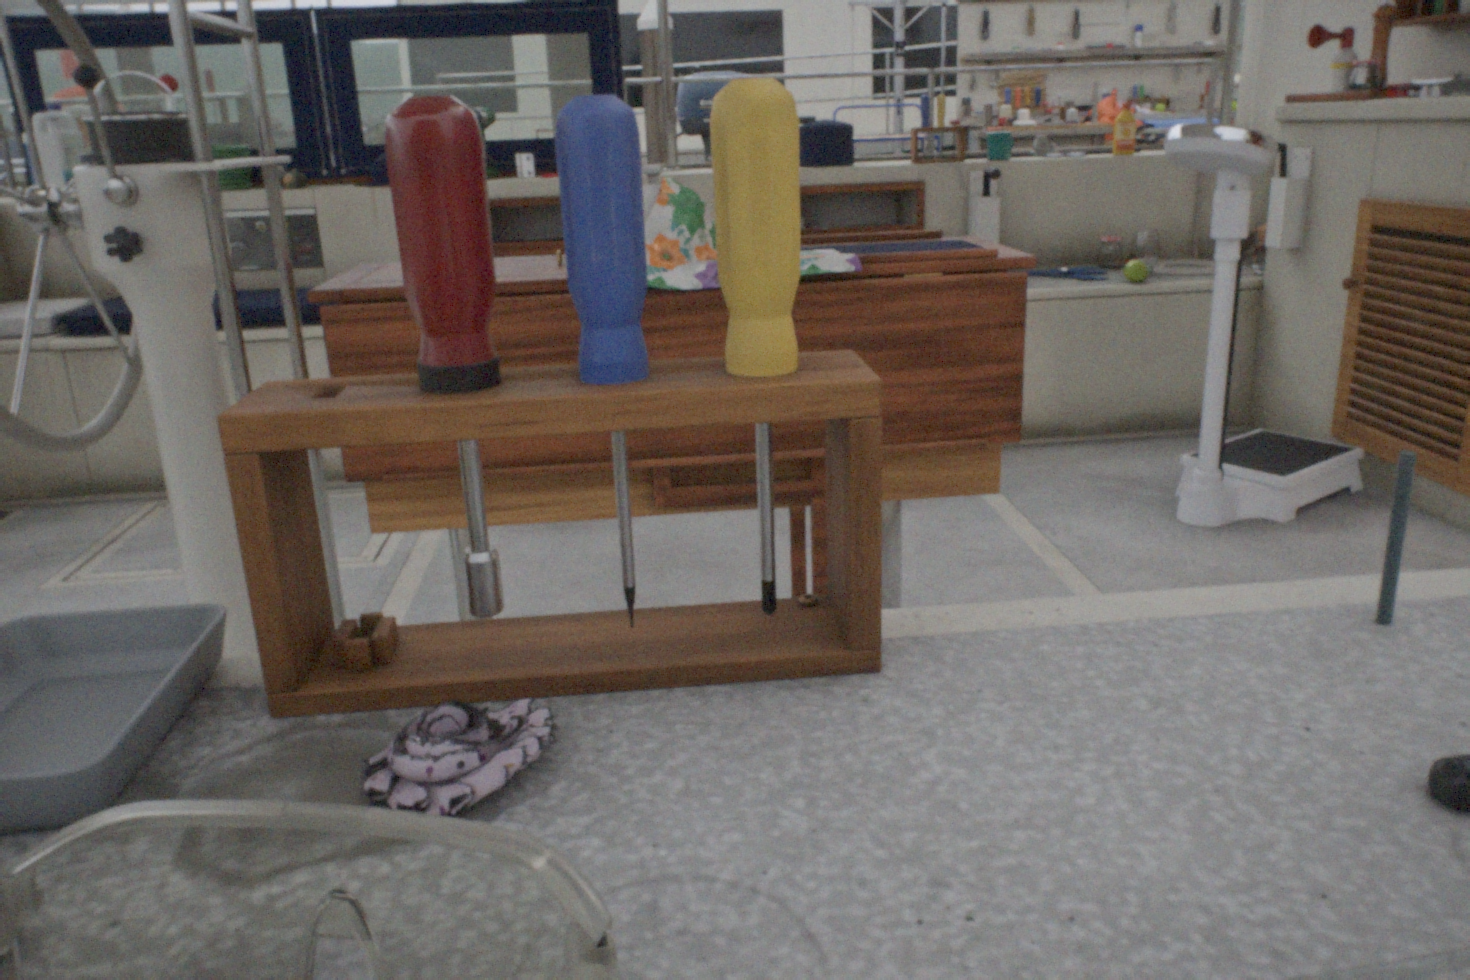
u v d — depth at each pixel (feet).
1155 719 1.300
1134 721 1.298
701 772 1.229
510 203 11.978
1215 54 28.825
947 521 9.191
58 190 5.806
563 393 1.305
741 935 0.980
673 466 6.081
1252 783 1.171
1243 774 1.188
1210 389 8.678
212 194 5.358
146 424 10.601
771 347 1.347
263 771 1.263
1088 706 1.334
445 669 1.413
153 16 12.107
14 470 10.615
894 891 1.028
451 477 5.715
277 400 1.324
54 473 10.657
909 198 12.766
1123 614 1.585
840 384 1.317
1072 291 11.040
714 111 1.289
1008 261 5.769
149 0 12.030
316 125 12.572
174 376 5.919
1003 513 9.345
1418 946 0.938
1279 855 1.058
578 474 6.046
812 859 1.077
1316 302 10.318
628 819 1.150
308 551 1.441
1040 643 1.497
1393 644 1.457
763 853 1.089
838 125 12.325
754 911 1.009
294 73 12.399
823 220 13.372
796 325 5.687
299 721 1.368
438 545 9.084
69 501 10.591
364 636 1.487
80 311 10.605
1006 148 12.359
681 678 1.409
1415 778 1.169
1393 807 1.123
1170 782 1.178
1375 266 9.388
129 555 9.120
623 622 1.528
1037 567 8.197
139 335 5.899
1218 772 1.193
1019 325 5.792
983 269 5.771
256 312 10.454
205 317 5.970
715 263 5.624
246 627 6.410
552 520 6.108
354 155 12.700
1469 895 0.995
